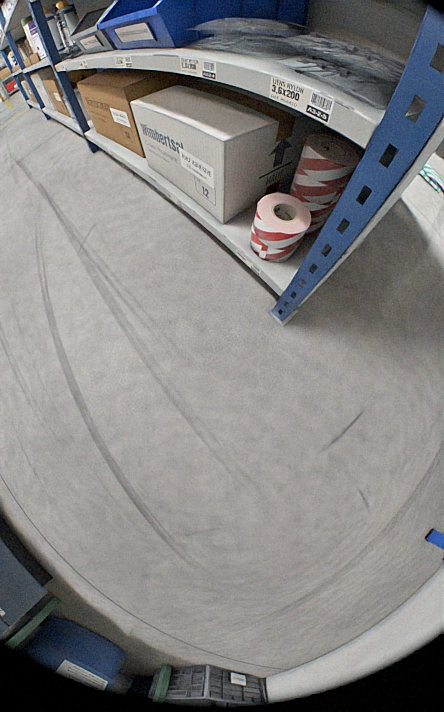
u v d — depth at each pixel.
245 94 0.327
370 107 0.113
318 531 0.397
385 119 0.094
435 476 0.400
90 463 0.457
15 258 0.618
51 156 0.781
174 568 0.375
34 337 0.542
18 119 1.114
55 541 0.377
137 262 0.589
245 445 0.470
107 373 0.516
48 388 0.505
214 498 0.436
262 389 0.501
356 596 0.290
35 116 1.042
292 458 0.457
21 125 1.028
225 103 0.312
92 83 0.360
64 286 0.579
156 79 0.344
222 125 0.286
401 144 0.100
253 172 0.382
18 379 0.510
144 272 0.580
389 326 0.530
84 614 0.268
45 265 0.601
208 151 0.317
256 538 0.402
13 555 0.269
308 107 0.135
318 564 0.361
